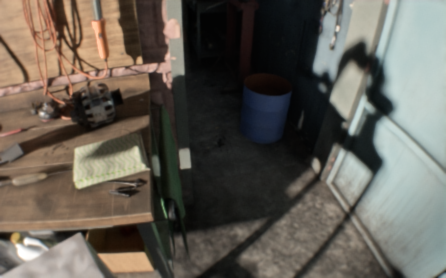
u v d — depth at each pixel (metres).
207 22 4.601
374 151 1.247
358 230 1.390
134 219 0.535
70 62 0.810
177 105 1.086
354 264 1.210
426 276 0.867
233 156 1.938
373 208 1.282
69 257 0.449
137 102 0.896
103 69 0.914
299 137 2.130
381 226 1.216
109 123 0.792
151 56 0.926
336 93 1.453
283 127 2.071
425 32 0.802
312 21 1.660
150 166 0.649
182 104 1.088
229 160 1.903
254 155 1.949
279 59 2.311
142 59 0.927
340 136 1.468
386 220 1.177
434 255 0.837
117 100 0.779
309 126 1.941
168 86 1.026
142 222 0.582
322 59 1.632
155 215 1.238
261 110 1.867
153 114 1.097
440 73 0.776
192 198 1.521
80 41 0.774
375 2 0.986
